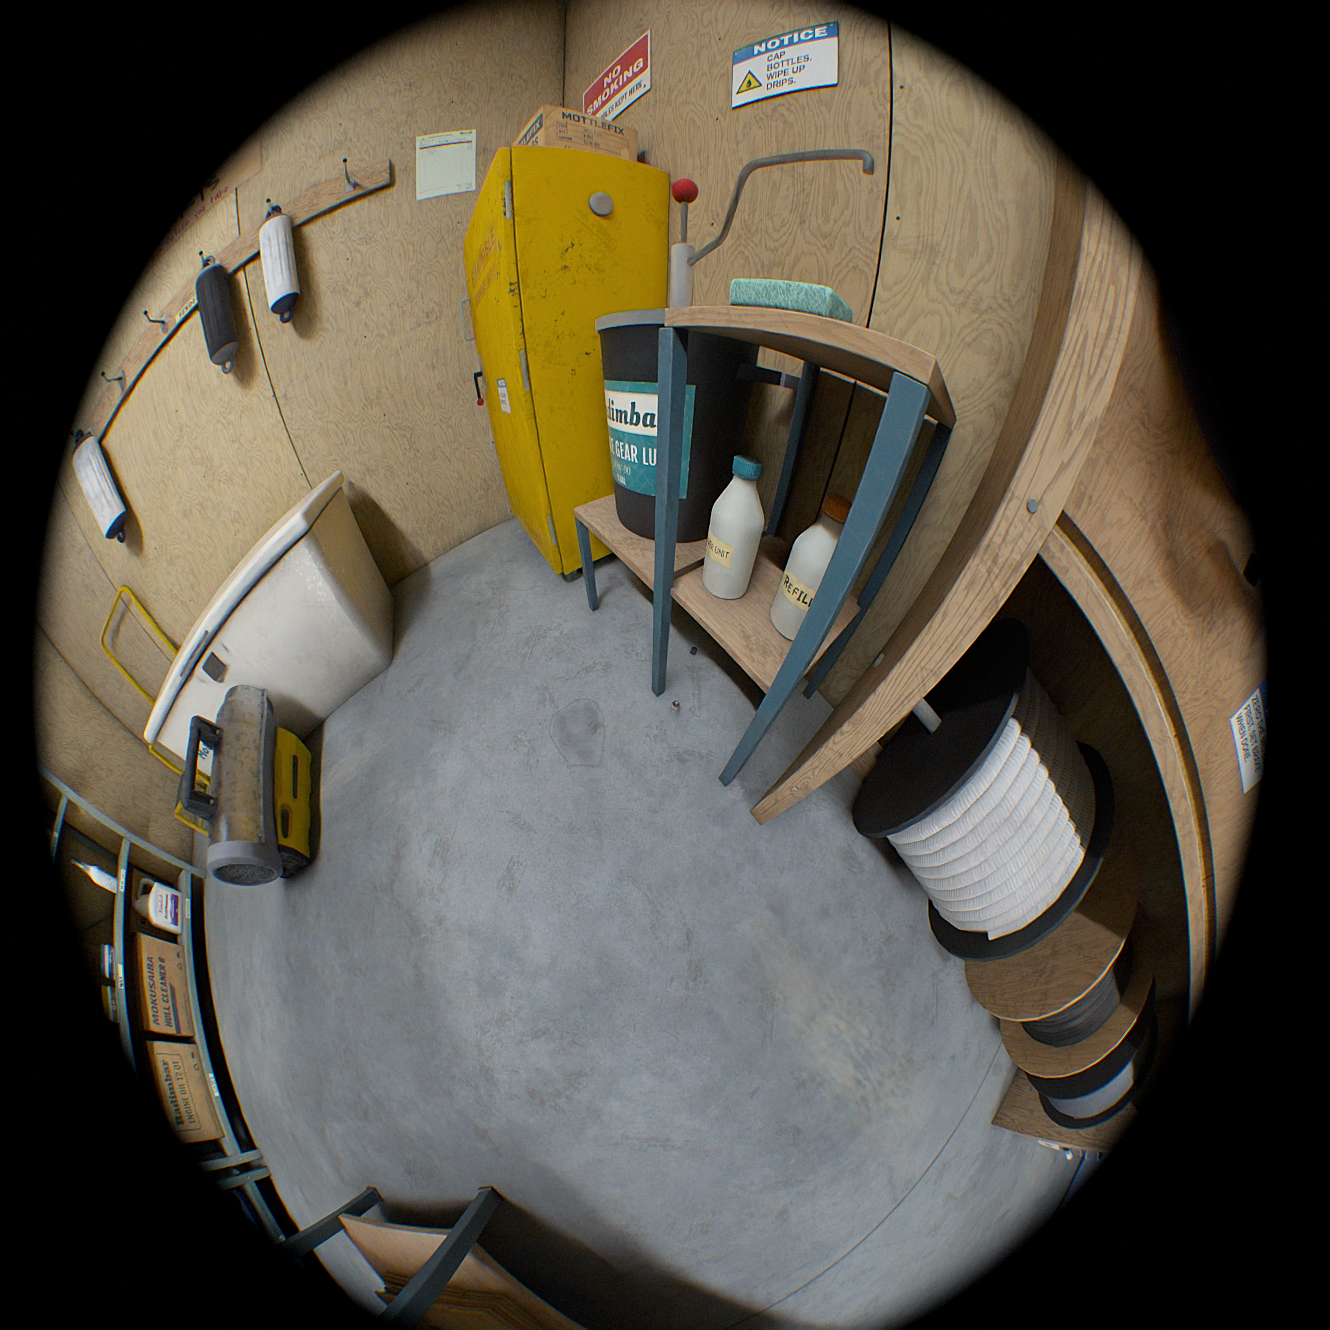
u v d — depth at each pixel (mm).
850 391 323
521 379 454
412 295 353
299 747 494
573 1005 367
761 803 513
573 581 960
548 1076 276
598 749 648
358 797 529
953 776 188
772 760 633
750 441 559
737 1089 264
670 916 467
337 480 509
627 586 943
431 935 397
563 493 716
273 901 277
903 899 428
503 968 390
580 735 665
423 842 503
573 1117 227
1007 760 153
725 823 562
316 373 286
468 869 488
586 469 709
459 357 633
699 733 671
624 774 618
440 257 307
